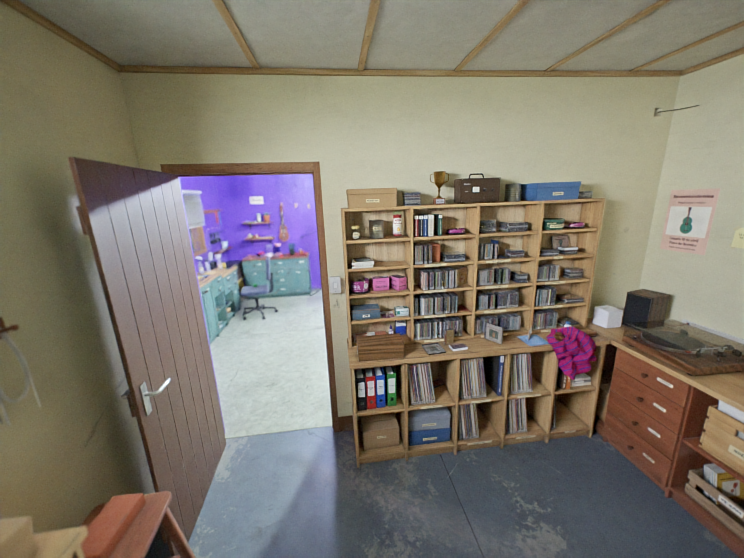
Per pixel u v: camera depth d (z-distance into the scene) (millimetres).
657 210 2444
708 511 1794
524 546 1724
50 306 1293
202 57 1733
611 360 2728
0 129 1150
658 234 2448
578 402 2539
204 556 1732
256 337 4460
